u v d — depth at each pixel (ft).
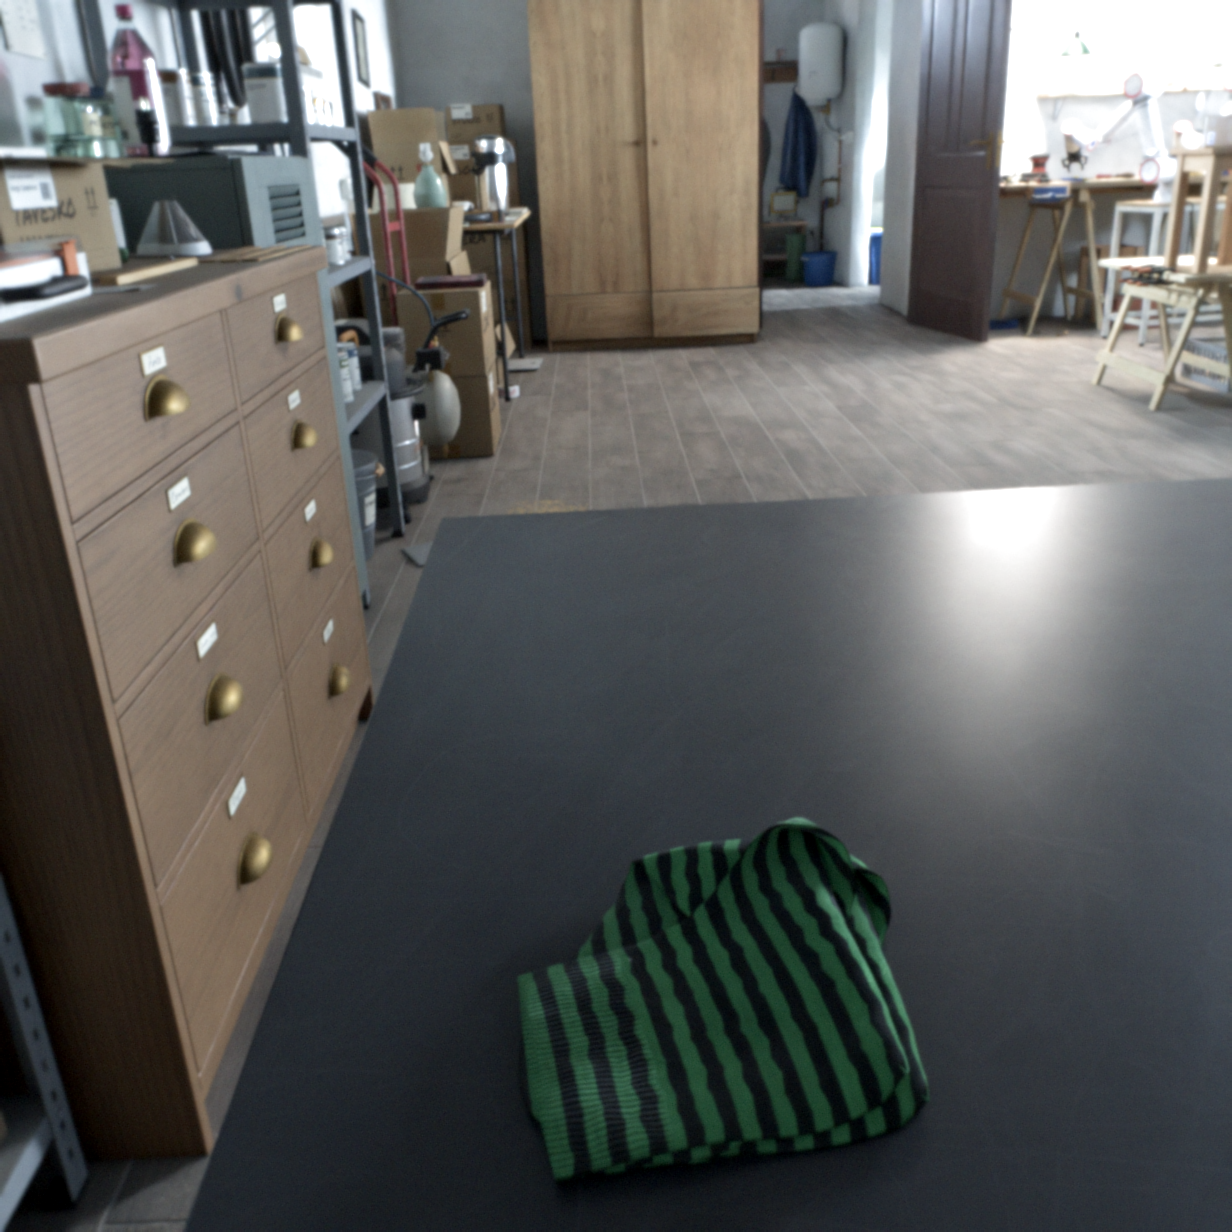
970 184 20.069
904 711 1.888
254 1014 4.868
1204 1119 1.081
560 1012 1.212
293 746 5.533
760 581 2.490
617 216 20.509
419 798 1.692
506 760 1.789
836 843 1.386
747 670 2.063
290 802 5.432
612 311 21.128
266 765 5.086
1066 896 1.408
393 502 11.068
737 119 19.948
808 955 1.250
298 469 5.860
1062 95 21.198
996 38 18.731
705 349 21.091
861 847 1.525
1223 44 21.441
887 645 2.141
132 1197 4.017
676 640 2.205
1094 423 14.319
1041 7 21.136
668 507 3.046
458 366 13.574
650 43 19.429
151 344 3.998
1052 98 21.718
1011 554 2.584
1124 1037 1.183
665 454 13.753
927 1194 1.016
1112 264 15.863
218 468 4.636
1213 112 21.878
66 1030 3.943
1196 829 1.532
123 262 5.660
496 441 14.382
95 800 3.608
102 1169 4.137
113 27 8.235
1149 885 1.422
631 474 12.946
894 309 25.187
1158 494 2.969
